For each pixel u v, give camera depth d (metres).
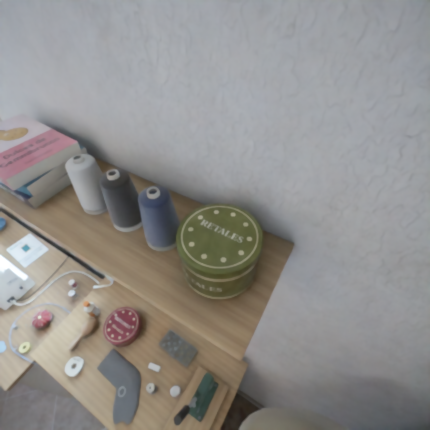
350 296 0.440
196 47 0.294
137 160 0.509
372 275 0.382
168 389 0.959
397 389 0.566
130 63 0.359
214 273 0.302
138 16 0.306
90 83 0.431
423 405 0.553
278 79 0.270
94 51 0.379
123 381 0.968
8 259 1.475
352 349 0.554
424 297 0.358
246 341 0.322
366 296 0.419
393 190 0.283
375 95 0.235
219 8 0.255
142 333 1.095
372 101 0.239
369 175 0.286
